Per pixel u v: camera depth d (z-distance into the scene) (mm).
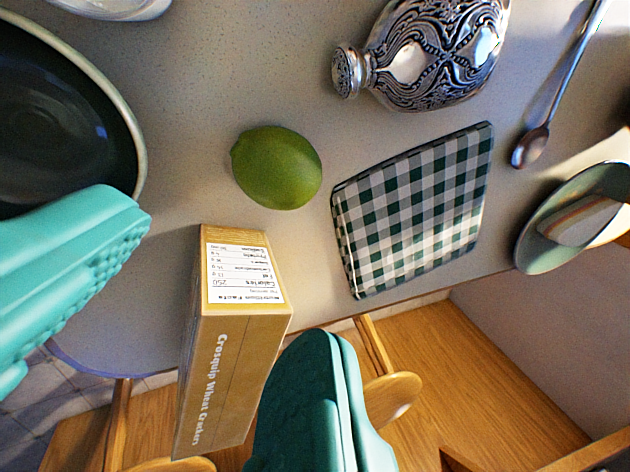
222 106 211
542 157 360
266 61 206
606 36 295
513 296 1443
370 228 319
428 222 346
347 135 256
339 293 366
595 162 401
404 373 852
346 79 199
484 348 1586
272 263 234
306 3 196
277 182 195
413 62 199
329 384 58
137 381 1353
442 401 1353
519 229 428
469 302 1739
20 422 1248
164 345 314
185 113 206
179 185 230
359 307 396
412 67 201
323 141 252
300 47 208
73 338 272
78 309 57
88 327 271
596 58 306
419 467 1147
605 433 1191
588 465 963
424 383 1424
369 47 200
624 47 310
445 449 1176
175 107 202
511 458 1176
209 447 246
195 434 229
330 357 63
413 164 293
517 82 288
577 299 1172
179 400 234
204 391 205
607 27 290
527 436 1240
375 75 203
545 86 303
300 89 223
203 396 207
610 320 1086
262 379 221
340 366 62
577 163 389
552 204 406
